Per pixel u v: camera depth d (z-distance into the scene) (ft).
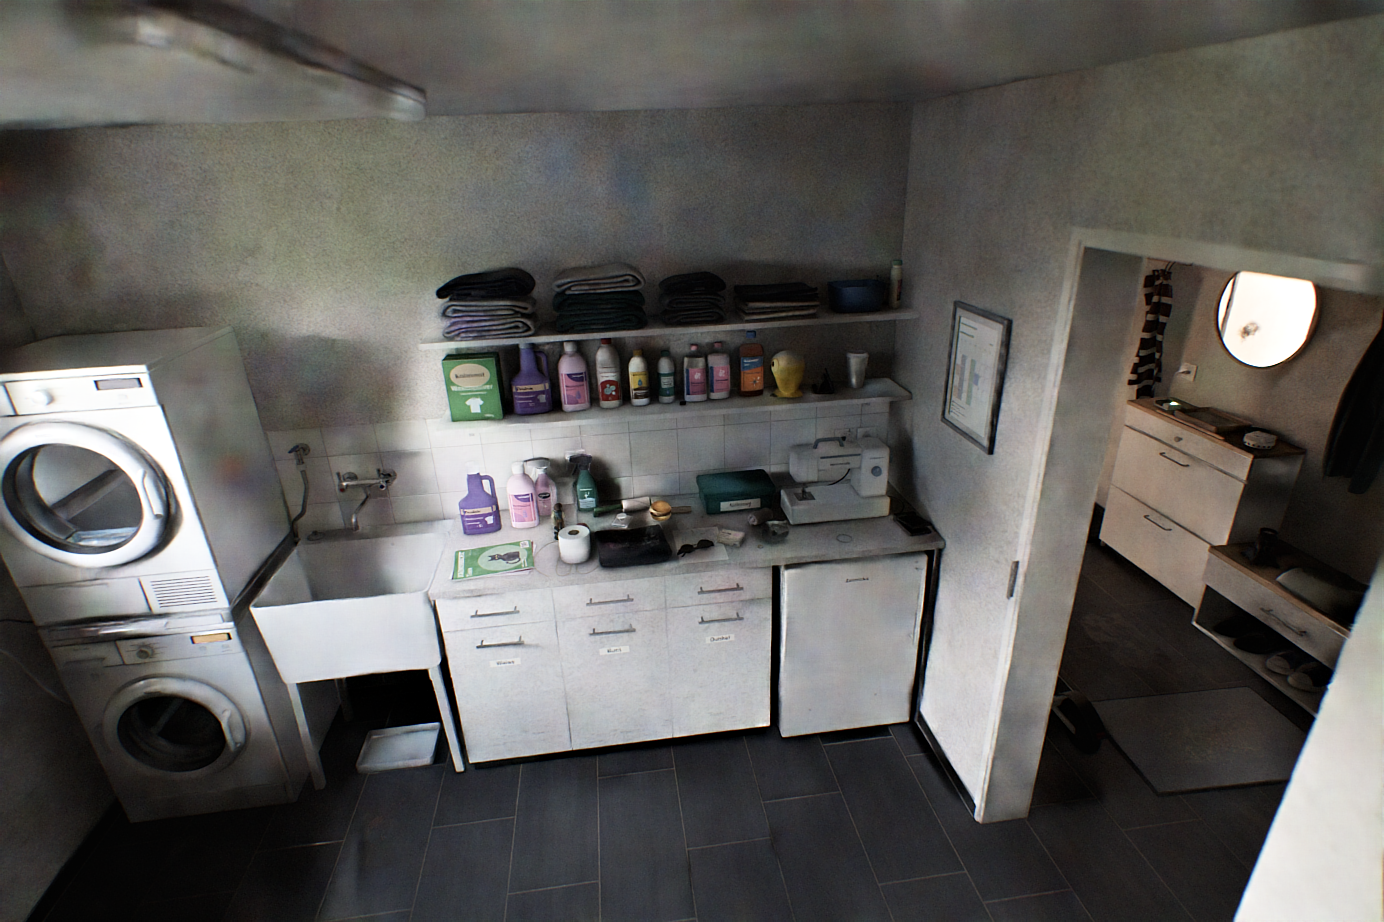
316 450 9.144
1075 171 5.771
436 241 8.384
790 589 8.566
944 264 8.061
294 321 8.525
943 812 8.492
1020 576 7.030
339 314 8.561
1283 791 8.599
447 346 8.031
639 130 8.204
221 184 7.869
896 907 7.446
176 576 7.540
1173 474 11.961
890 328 9.539
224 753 8.310
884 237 9.053
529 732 8.961
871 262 9.157
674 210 8.596
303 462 8.980
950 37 3.764
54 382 6.618
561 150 8.179
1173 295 12.762
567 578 8.103
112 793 8.845
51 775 7.946
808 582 8.561
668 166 8.394
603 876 7.887
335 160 7.922
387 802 8.916
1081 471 6.593
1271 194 4.131
